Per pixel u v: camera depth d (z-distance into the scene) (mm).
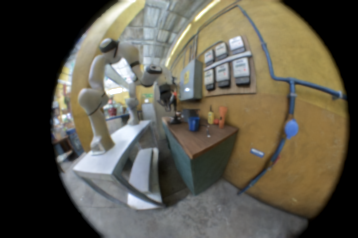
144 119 3409
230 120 541
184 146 248
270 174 251
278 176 185
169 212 232
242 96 410
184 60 966
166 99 321
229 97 501
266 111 294
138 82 499
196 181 304
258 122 353
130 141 280
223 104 566
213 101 653
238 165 517
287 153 170
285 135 170
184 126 504
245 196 373
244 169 463
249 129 416
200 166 275
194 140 297
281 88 167
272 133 275
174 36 1177
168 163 934
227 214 224
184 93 855
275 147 255
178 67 1247
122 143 235
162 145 1431
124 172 447
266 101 279
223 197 435
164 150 1259
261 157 340
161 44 1571
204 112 800
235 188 520
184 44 848
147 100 3234
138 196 119
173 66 1574
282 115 205
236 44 213
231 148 535
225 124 591
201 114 855
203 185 409
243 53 233
